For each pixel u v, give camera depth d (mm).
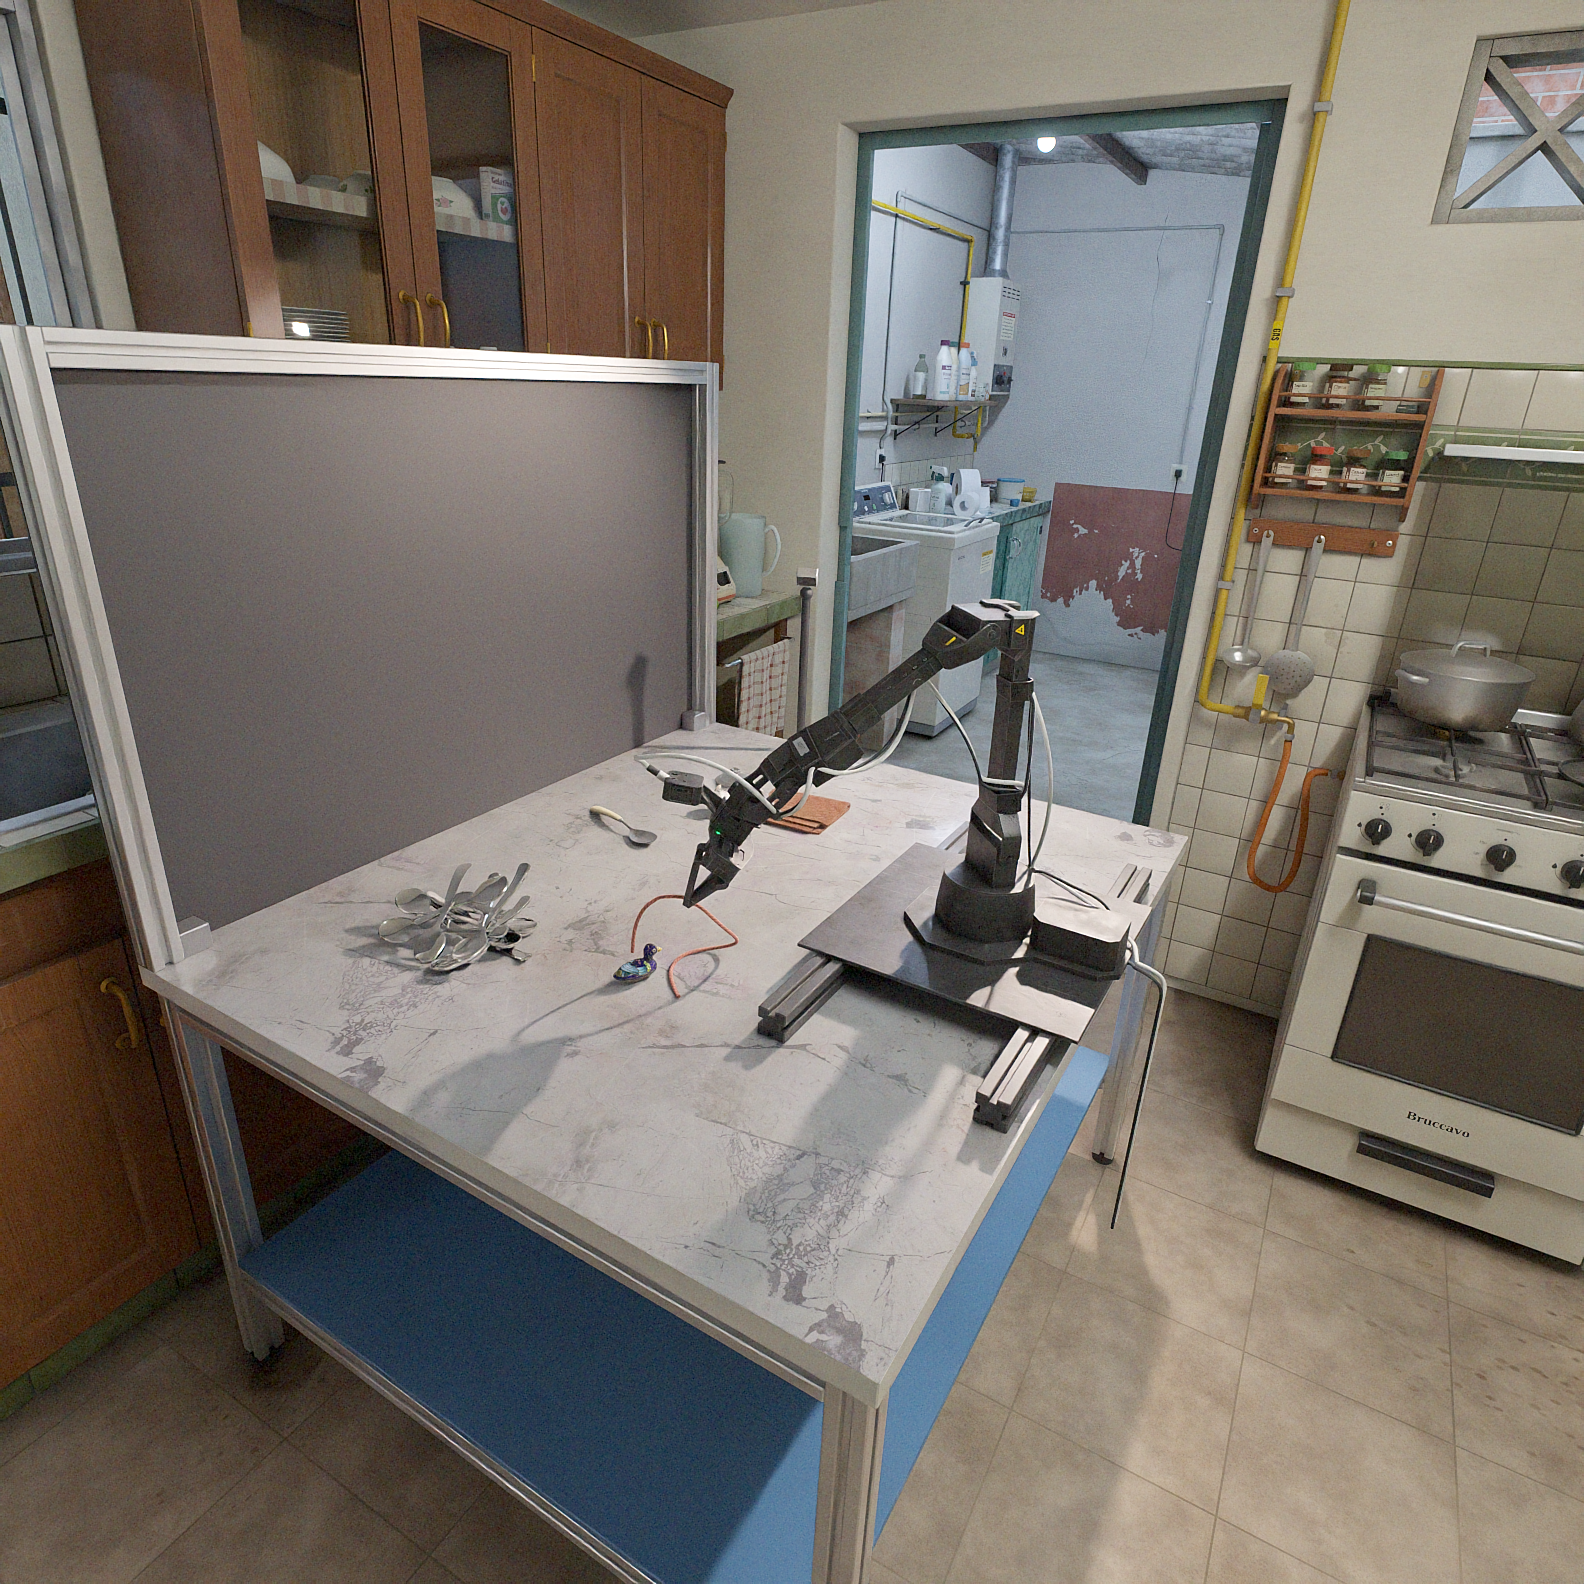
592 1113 1072
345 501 1404
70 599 1102
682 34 2520
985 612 1199
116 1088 1443
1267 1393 1594
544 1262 1494
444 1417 1269
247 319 1608
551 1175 988
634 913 1469
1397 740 1961
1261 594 2253
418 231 1834
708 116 2457
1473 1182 1815
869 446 4659
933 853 1589
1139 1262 1824
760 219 2571
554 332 2176
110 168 1656
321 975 1291
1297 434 2121
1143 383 5264
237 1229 1463
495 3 1867
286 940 1365
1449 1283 1807
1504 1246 1892
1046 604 5892
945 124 2366
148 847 1238
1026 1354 1642
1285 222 2025
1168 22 2017
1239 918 2512
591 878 1564
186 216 1600
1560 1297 1788
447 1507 1388
